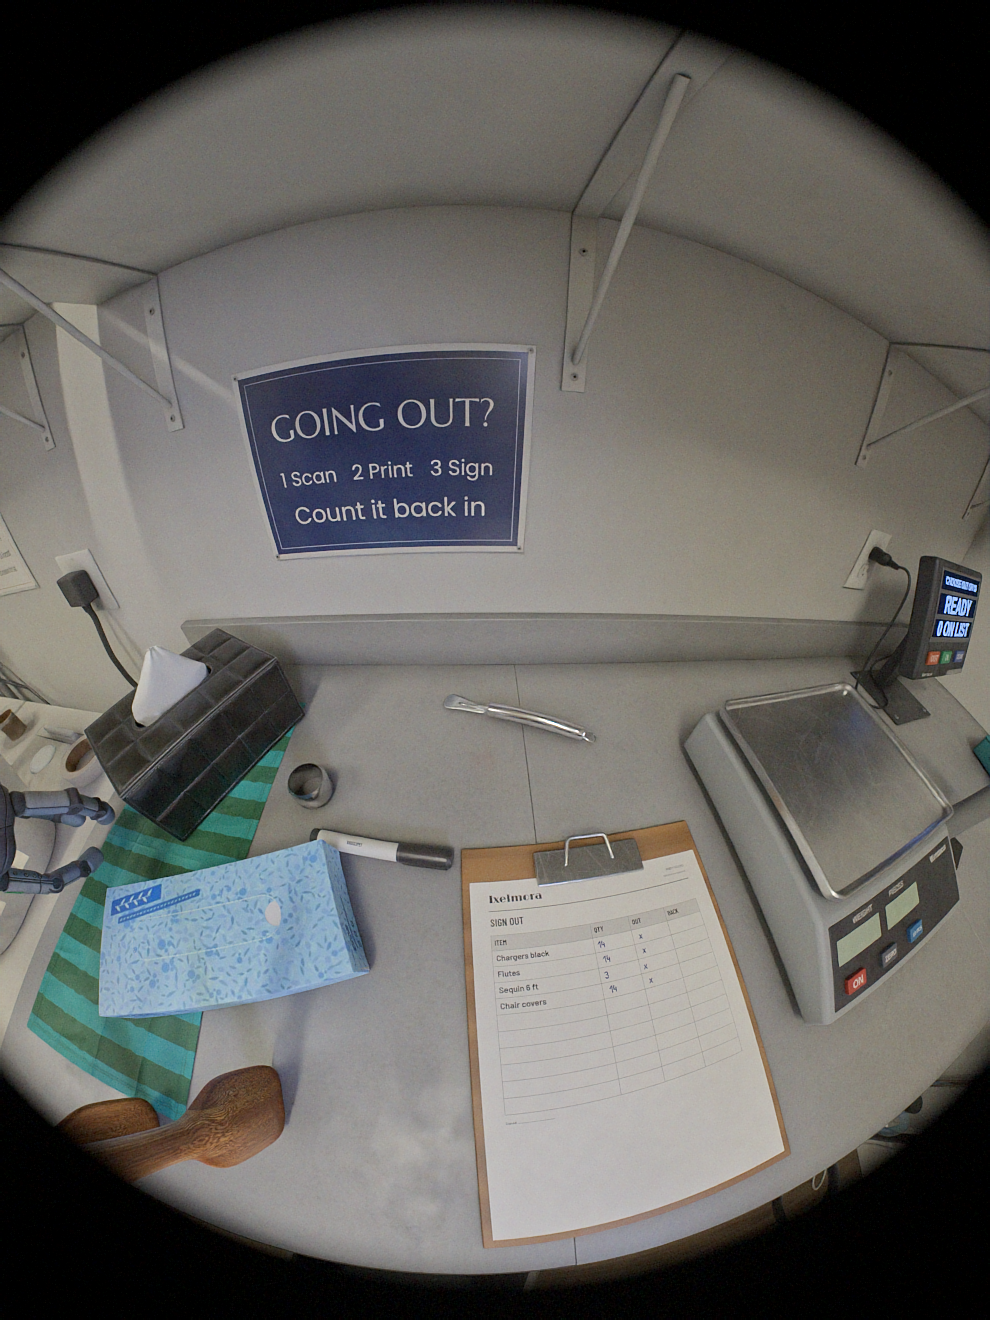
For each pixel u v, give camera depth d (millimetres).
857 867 163
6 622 387
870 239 76
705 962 189
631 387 279
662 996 173
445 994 186
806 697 316
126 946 134
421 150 98
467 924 229
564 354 259
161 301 173
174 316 188
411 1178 75
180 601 410
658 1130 94
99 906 173
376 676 462
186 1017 131
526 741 384
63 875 136
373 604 437
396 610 445
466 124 77
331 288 207
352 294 214
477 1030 163
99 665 484
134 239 94
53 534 304
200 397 250
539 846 284
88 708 577
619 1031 157
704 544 393
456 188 143
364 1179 70
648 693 445
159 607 413
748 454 315
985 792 164
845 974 124
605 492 353
